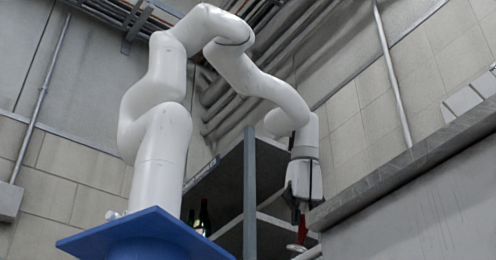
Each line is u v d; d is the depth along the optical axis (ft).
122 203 8.892
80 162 8.830
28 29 9.683
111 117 9.743
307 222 3.704
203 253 2.900
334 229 3.637
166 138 3.261
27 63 9.263
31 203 7.936
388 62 7.147
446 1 6.771
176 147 3.269
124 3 11.694
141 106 3.674
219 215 8.809
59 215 8.101
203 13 3.919
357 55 7.987
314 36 9.304
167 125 3.312
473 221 2.753
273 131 4.658
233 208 8.635
